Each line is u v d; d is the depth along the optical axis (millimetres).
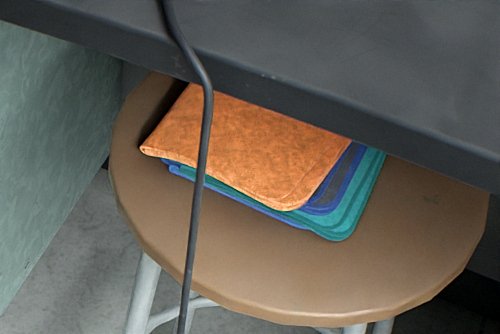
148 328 1328
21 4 609
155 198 882
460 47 582
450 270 848
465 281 1538
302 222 856
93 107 1463
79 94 1392
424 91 561
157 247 858
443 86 564
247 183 853
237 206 878
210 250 852
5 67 1149
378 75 567
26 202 1370
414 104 556
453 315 1575
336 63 572
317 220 855
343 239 858
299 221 857
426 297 843
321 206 854
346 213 863
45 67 1251
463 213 877
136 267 1619
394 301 830
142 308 1007
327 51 577
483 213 881
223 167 861
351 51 578
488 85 566
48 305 1581
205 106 587
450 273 847
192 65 573
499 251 1442
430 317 1572
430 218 873
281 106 580
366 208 878
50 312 1574
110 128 1567
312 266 844
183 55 584
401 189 890
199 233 862
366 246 856
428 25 592
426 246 857
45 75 1261
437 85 564
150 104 942
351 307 826
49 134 1350
